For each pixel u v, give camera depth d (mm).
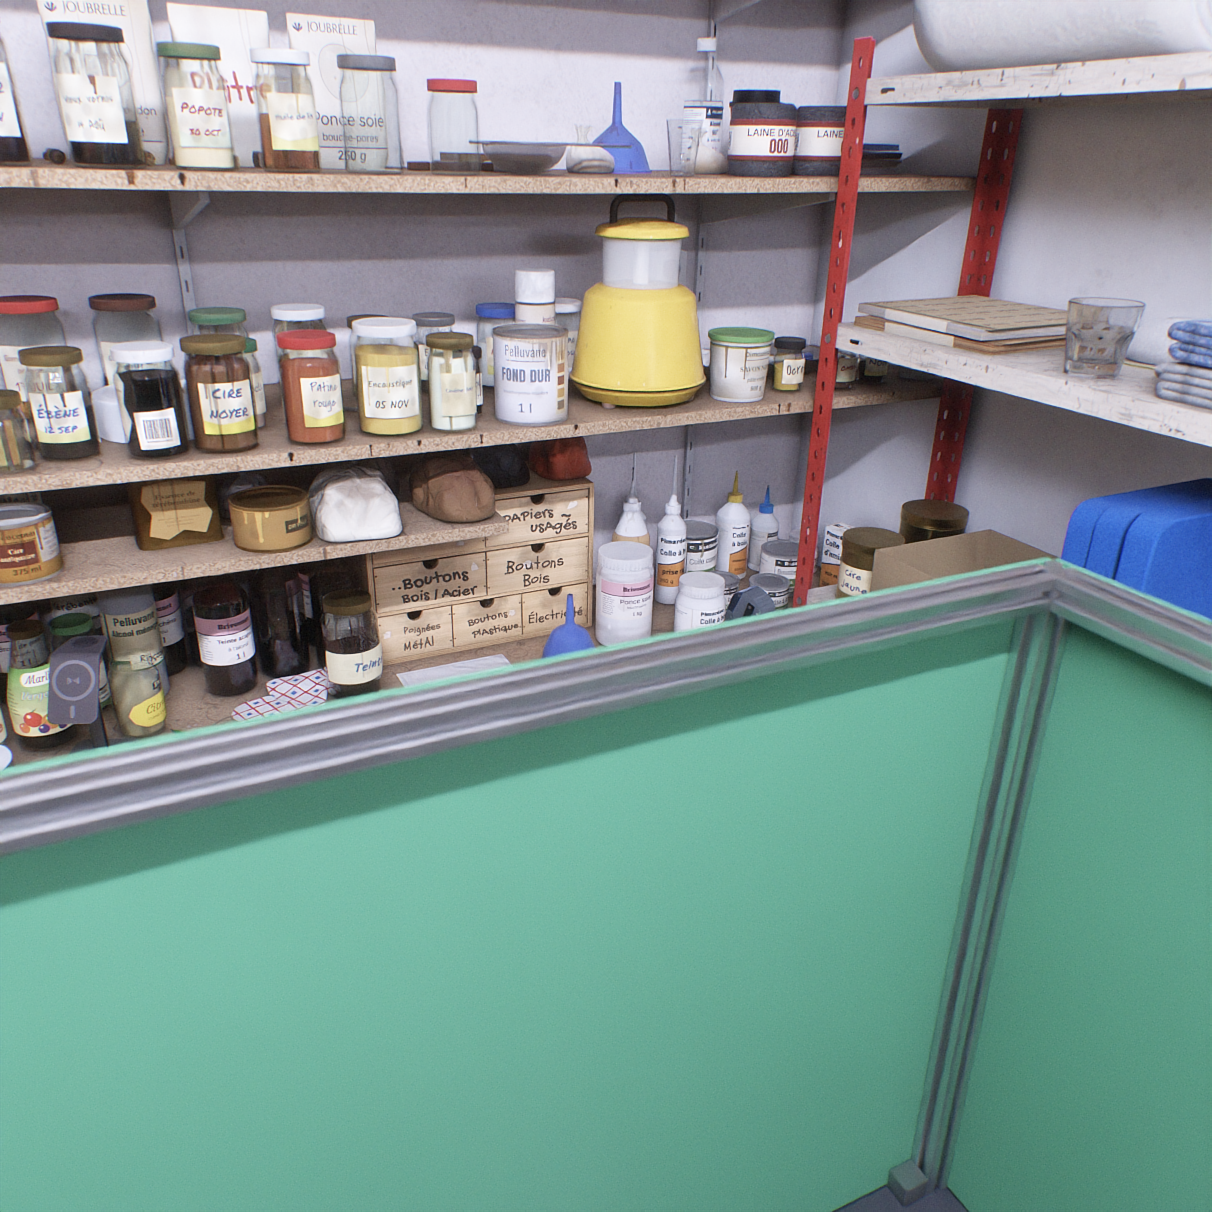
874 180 1607
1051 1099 966
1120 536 1252
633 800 749
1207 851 778
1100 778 852
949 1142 1095
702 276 2027
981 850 951
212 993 650
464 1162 814
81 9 1346
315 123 1278
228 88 1413
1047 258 1649
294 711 604
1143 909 837
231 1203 722
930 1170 1101
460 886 707
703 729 753
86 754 559
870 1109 1057
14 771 544
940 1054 1055
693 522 2179
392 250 1763
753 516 2326
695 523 2176
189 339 1317
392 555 1759
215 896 624
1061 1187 976
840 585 1789
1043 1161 991
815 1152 1040
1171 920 816
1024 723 875
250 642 1712
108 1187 671
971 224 1706
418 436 1456
